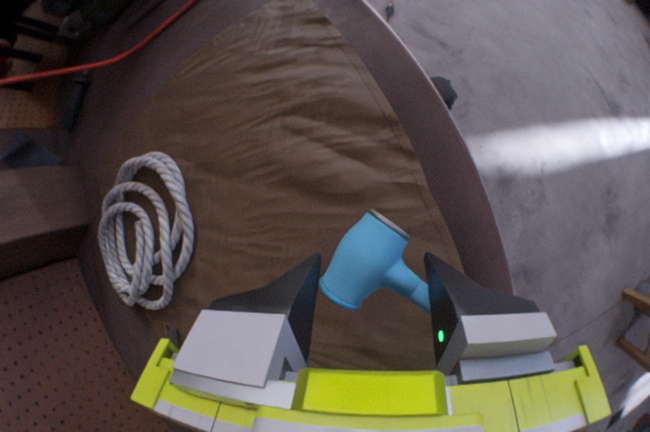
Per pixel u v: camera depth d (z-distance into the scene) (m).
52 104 0.197
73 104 0.186
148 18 0.147
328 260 0.213
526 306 0.073
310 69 0.164
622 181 0.662
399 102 0.163
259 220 0.214
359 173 0.186
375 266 0.111
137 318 0.298
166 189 0.223
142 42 0.157
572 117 0.672
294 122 0.182
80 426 0.214
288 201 0.204
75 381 0.236
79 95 0.185
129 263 0.247
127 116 0.207
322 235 0.207
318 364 0.247
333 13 0.139
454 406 0.061
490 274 0.190
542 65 0.615
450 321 0.082
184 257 0.230
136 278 0.237
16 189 0.122
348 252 0.114
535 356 0.065
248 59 0.167
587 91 0.561
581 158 0.734
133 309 0.295
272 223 0.212
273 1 0.137
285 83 0.171
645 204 0.619
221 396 0.062
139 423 0.323
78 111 0.218
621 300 0.853
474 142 0.882
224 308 0.091
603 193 0.742
